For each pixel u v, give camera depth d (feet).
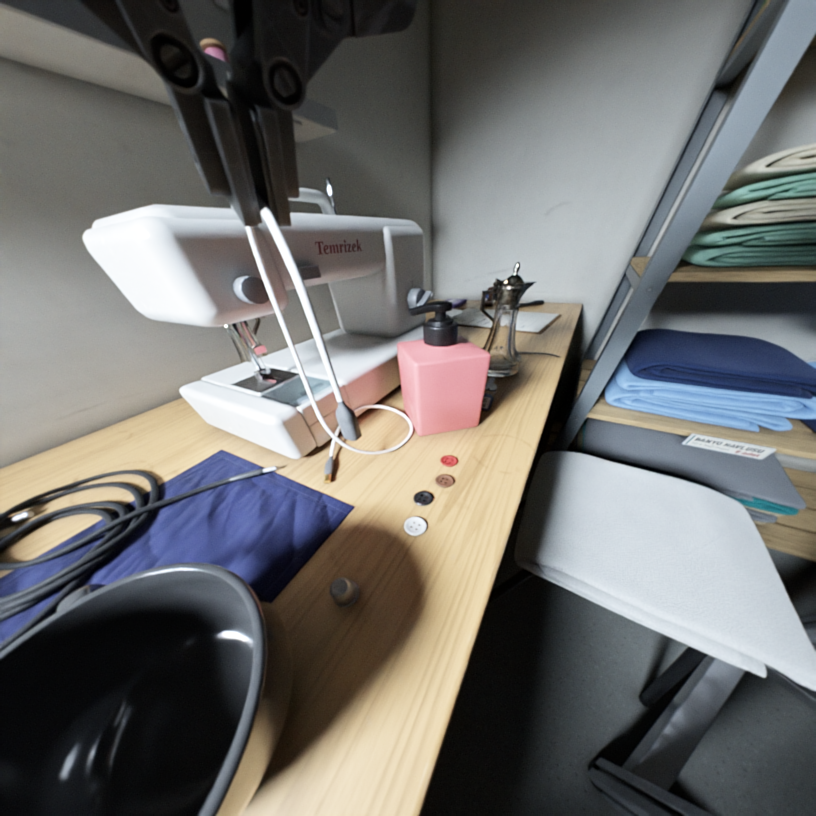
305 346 1.395
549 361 1.616
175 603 0.493
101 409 1.245
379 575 0.621
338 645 0.516
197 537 0.732
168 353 1.389
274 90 0.254
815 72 1.590
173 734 0.418
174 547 0.710
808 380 1.632
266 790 0.381
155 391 1.396
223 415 0.971
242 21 0.244
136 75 0.917
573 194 2.392
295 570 0.640
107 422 1.278
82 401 1.185
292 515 0.775
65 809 0.349
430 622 0.538
